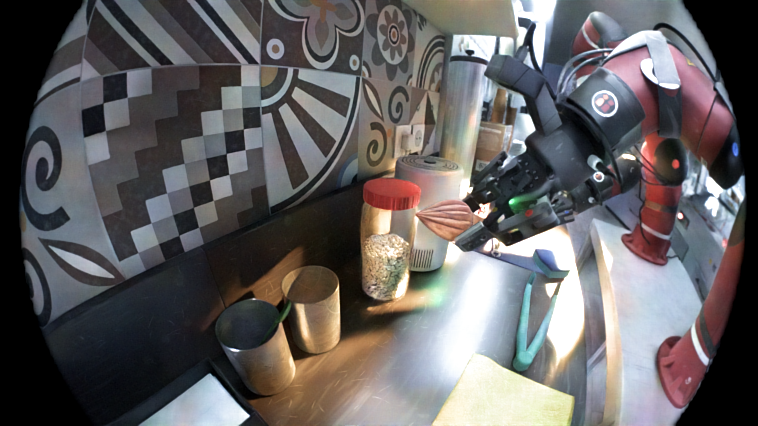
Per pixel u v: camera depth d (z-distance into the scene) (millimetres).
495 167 292
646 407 157
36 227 75
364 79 453
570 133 187
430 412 264
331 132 424
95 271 153
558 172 197
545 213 187
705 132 85
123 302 174
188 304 250
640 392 189
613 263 521
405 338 379
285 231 372
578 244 2474
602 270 542
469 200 292
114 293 166
